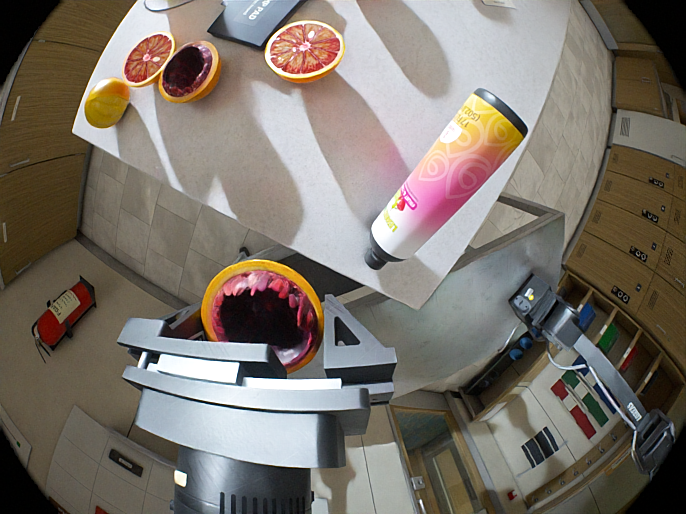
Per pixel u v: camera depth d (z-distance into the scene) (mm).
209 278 1253
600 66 663
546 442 992
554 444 907
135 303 1005
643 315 547
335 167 236
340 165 235
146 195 999
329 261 279
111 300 882
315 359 462
